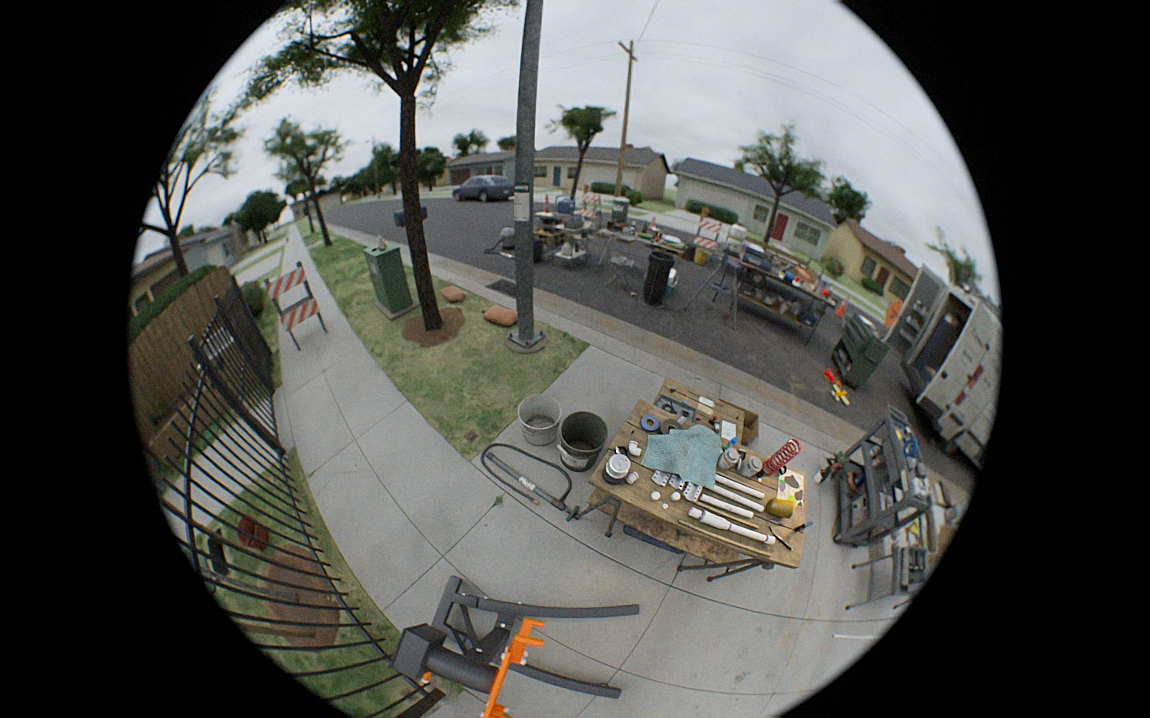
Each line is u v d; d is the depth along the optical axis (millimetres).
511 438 1781
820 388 2260
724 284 4628
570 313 3252
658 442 957
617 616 817
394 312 2957
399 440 1626
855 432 1632
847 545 726
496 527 1242
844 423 1767
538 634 723
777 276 2975
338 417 1657
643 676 467
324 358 2201
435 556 1021
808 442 1653
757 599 718
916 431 1262
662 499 790
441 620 639
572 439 1774
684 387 1665
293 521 831
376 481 1319
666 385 1677
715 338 3007
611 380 2324
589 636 720
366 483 1284
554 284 3902
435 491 1369
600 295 3697
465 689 352
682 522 699
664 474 869
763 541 568
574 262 4742
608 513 1142
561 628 761
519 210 1850
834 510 1034
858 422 1733
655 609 829
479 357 2485
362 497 1193
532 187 1776
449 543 1108
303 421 1514
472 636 454
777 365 2615
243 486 459
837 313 4330
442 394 2065
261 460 1041
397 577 843
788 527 596
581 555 1136
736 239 4571
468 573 978
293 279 2019
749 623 594
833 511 1031
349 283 3834
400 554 969
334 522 973
